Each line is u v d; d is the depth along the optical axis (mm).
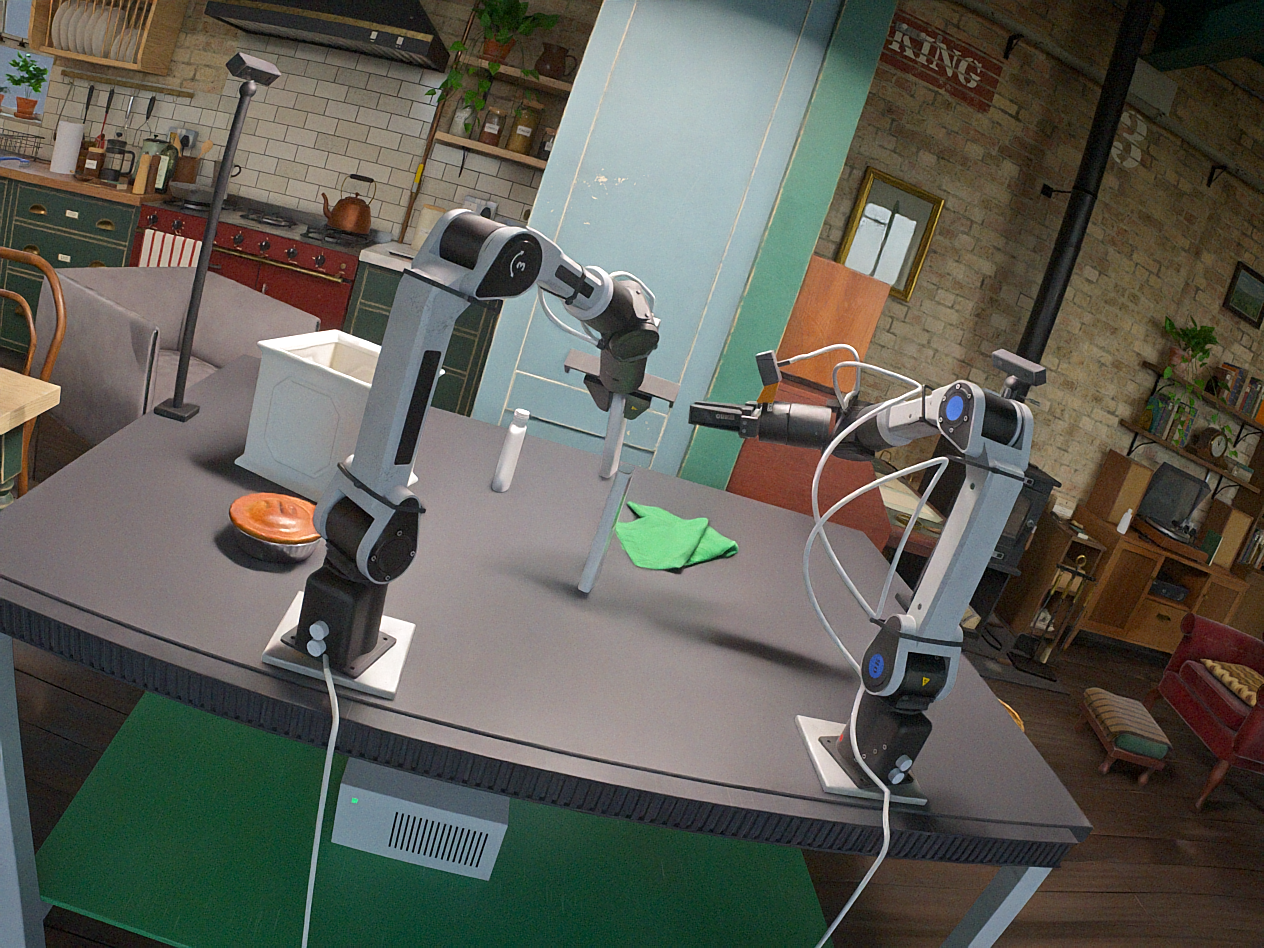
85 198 2786
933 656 848
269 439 1084
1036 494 3455
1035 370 1246
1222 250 3754
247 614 790
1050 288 3388
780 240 1891
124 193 2770
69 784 1335
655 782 770
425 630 886
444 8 3179
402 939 1108
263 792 1287
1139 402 4038
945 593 811
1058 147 3539
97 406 2020
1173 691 3053
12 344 2954
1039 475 3421
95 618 683
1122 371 3969
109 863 998
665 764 798
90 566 748
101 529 818
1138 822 2503
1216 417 3742
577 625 1011
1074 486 4180
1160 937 1887
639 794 760
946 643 833
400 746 720
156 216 2828
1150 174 3594
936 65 3382
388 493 726
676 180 1862
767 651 1108
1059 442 4083
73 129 2843
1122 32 3000
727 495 1736
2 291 1526
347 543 733
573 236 1892
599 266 1921
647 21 1725
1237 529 4102
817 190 1854
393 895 1187
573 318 1959
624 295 874
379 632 827
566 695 860
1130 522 4017
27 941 871
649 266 1928
